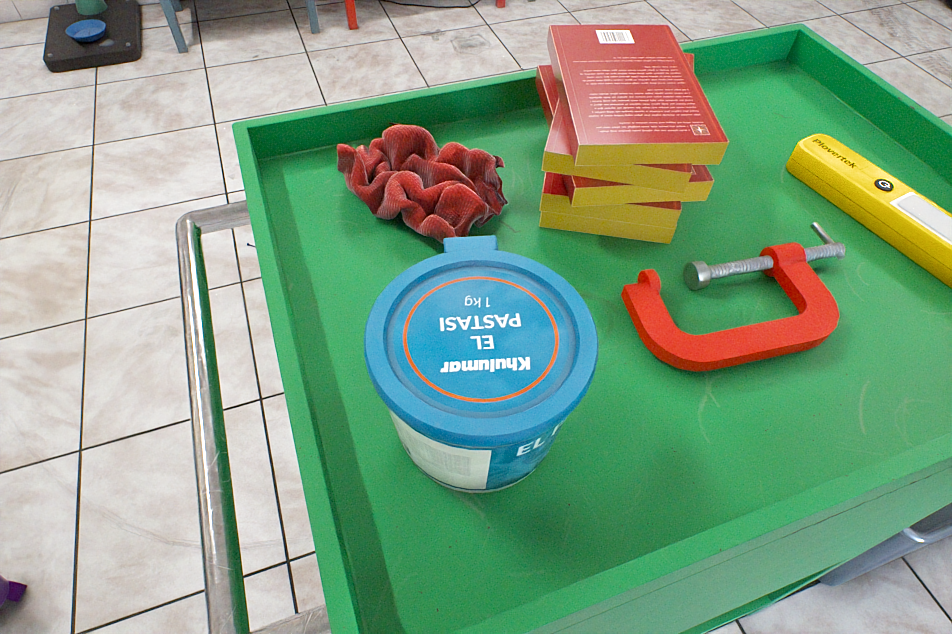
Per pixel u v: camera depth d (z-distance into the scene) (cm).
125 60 234.5
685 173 43.3
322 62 239.4
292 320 42.1
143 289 163.6
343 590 28.7
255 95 223.7
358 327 42.9
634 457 37.2
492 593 32.0
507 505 35.1
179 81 228.4
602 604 29.6
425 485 35.7
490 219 50.4
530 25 262.9
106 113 214.3
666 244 49.0
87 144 202.9
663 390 40.2
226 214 52.4
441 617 31.3
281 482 130.4
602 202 46.1
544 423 27.8
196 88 225.6
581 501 35.3
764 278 46.9
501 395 29.0
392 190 47.1
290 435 137.4
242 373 147.5
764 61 67.3
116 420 138.7
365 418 38.4
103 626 112.3
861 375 41.4
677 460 37.1
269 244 43.0
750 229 50.4
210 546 34.7
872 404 40.0
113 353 150.3
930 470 35.4
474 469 31.5
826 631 114.5
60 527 123.3
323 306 44.1
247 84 228.2
